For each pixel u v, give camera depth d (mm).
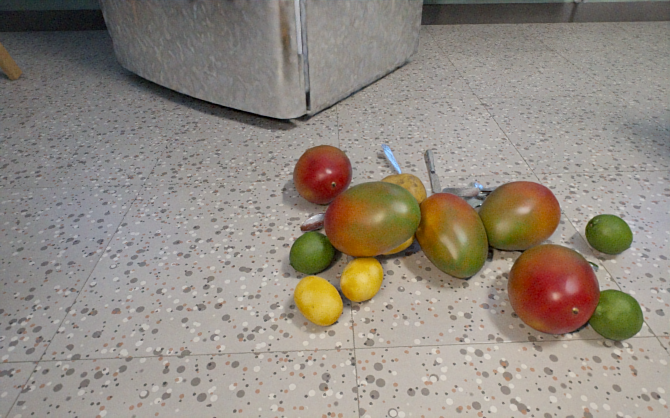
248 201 822
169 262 690
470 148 984
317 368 537
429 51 1561
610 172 899
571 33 1742
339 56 1079
